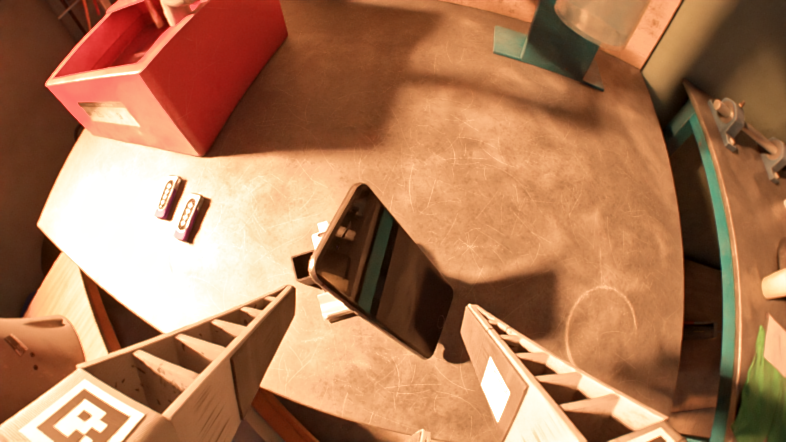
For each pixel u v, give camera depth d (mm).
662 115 475
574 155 327
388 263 202
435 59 387
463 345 251
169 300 263
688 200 650
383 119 344
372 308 188
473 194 307
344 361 247
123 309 1001
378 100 356
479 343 106
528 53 373
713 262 863
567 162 323
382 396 235
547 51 357
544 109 354
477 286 271
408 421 226
